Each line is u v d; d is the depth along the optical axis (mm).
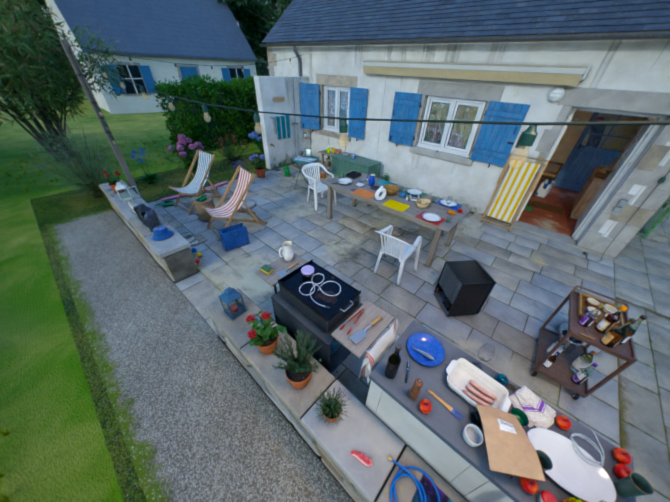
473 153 4875
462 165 5171
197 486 1769
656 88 3234
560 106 3875
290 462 1895
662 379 2532
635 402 2341
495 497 1225
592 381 2488
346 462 1517
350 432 1643
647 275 3886
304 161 5573
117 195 4327
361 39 5330
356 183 4547
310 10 6689
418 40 4541
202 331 2784
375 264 3857
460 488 1407
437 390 1494
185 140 6102
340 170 6480
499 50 4064
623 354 1949
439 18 4574
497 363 2605
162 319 2892
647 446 2063
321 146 7573
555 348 2221
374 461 1526
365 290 3391
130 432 2009
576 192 6581
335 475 1786
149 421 2075
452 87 4703
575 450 1262
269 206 5285
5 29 4802
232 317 2307
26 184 5638
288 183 6348
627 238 4002
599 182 4857
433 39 4385
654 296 3506
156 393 2251
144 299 3119
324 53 6179
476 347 2748
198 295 3208
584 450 1256
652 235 4893
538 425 1354
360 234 4528
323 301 2030
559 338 2593
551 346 2488
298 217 4949
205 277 3480
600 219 4117
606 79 3470
